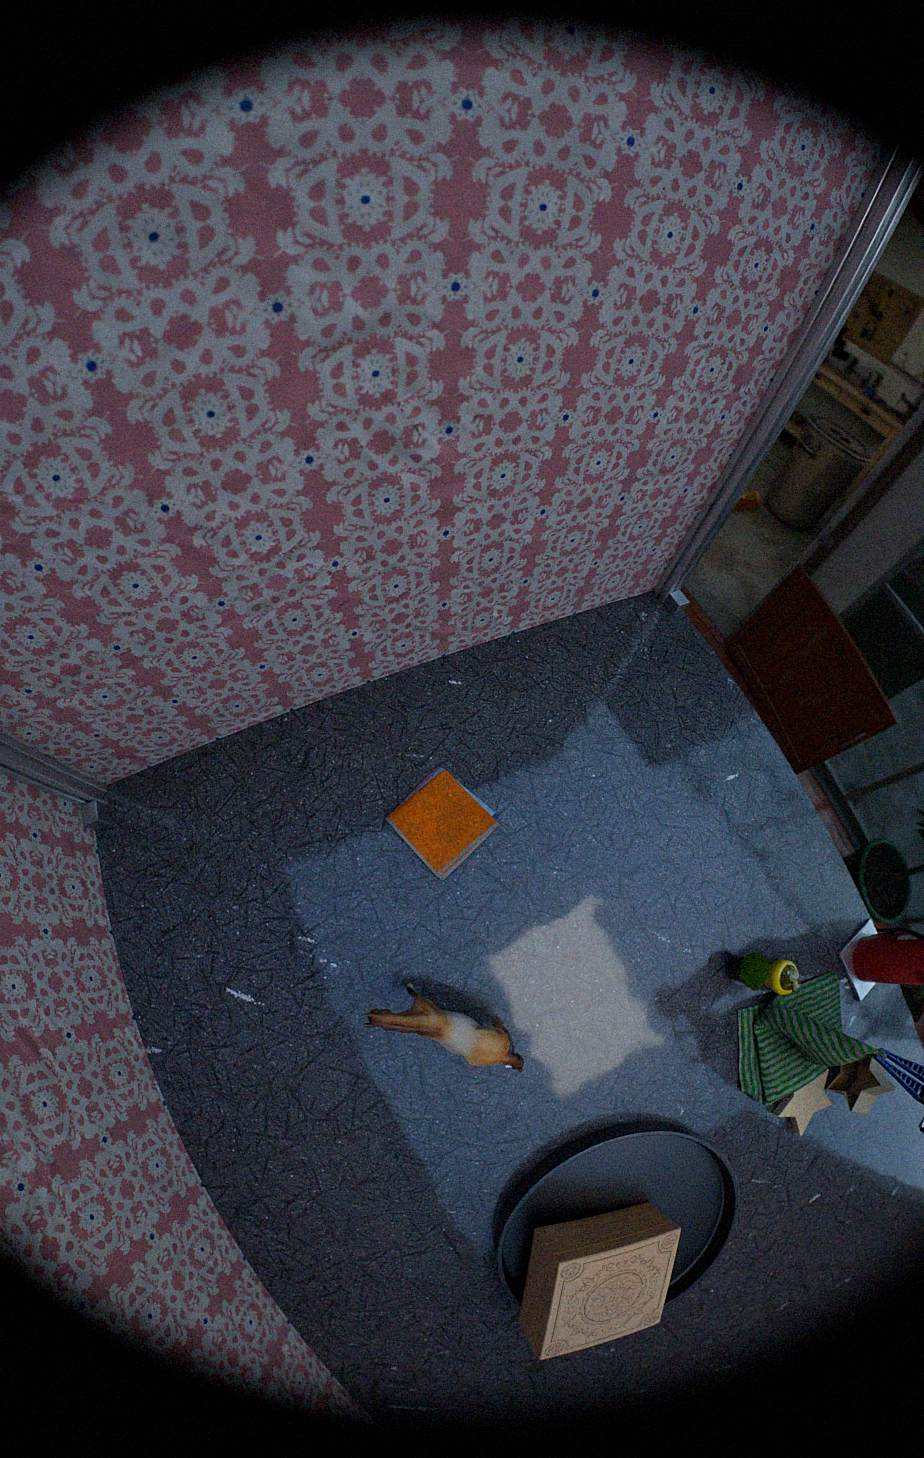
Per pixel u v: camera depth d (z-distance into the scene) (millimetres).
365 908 599
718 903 633
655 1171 432
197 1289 219
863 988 553
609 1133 454
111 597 363
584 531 635
